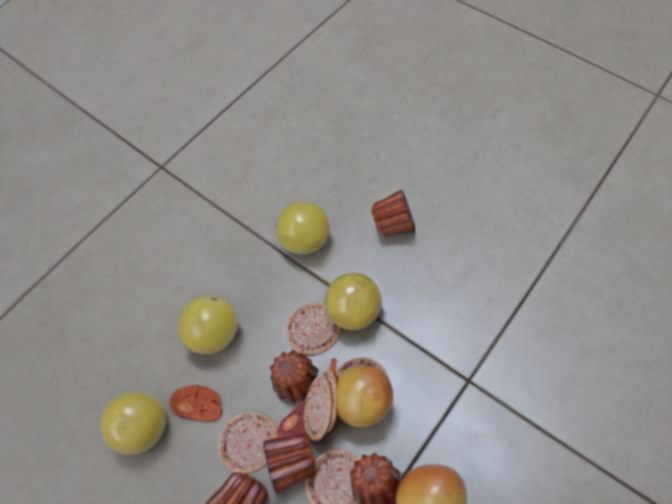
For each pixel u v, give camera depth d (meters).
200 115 0.936
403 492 0.612
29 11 1.063
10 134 0.915
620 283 0.794
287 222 0.765
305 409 0.695
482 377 0.728
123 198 0.856
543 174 0.883
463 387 0.723
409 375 0.729
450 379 0.727
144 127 0.923
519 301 0.780
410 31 1.034
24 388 0.710
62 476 0.659
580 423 0.700
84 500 0.646
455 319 0.767
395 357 0.740
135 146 0.905
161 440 0.684
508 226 0.838
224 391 0.715
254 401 0.710
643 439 0.690
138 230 0.829
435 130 0.923
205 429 0.692
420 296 0.783
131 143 0.908
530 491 0.661
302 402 0.704
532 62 0.999
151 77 0.977
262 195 0.861
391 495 0.634
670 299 0.782
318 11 1.059
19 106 0.945
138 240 0.820
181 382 0.720
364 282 0.726
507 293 0.786
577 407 0.710
